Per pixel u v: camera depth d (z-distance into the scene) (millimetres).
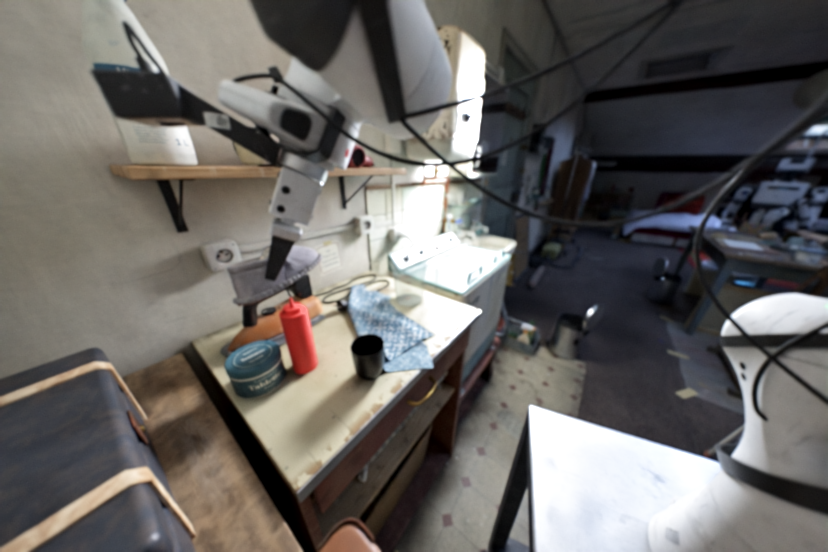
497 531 739
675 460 460
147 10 474
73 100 438
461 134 986
